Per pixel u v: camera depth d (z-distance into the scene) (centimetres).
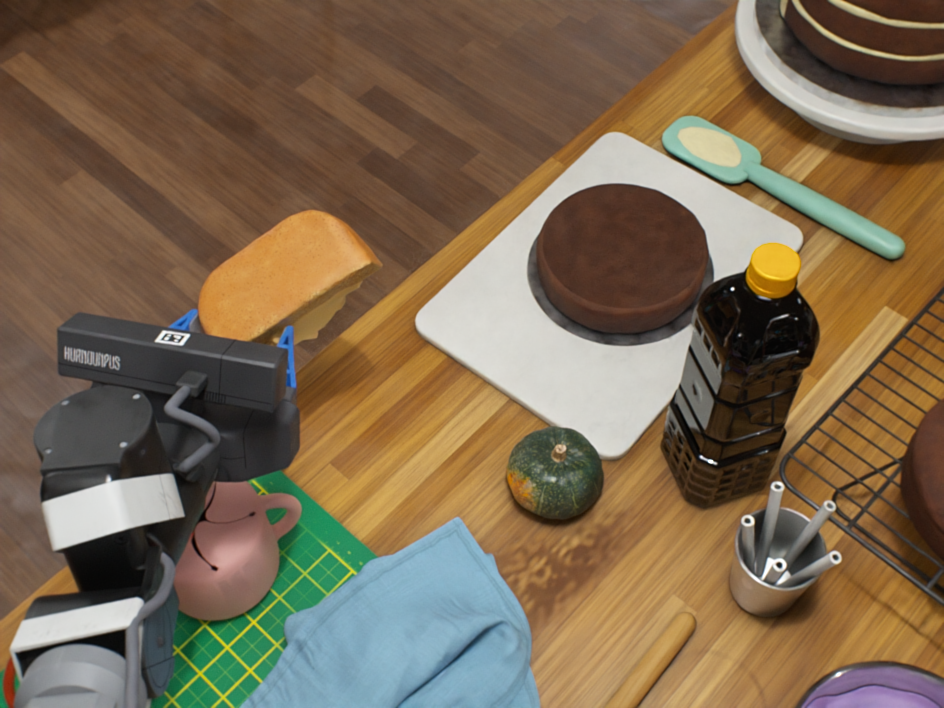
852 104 97.8
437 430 89.2
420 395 91.1
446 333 93.3
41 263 219.6
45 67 252.2
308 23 258.0
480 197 225.8
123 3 264.2
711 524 83.8
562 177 102.9
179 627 80.2
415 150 233.9
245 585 76.8
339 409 90.6
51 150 237.2
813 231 99.6
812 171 103.7
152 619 52.7
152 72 250.2
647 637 79.0
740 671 77.5
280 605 80.9
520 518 84.6
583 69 246.3
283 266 72.7
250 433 64.0
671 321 93.1
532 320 93.8
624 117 108.5
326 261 72.4
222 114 241.8
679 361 91.0
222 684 77.8
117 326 61.0
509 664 76.2
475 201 225.3
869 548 74.0
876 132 97.4
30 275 217.9
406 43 253.0
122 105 244.4
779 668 77.5
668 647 77.2
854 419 88.6
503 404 90.4
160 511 54.8
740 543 78.6
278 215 224.8
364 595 79.1
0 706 77.4
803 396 89.9
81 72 250.9
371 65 249.2
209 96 245.1
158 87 247.3
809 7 97.9
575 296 90.8
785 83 100.5
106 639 50.5
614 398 89.2
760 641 78.6
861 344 92.6
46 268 218.8
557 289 91.7
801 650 78.2
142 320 210.8
